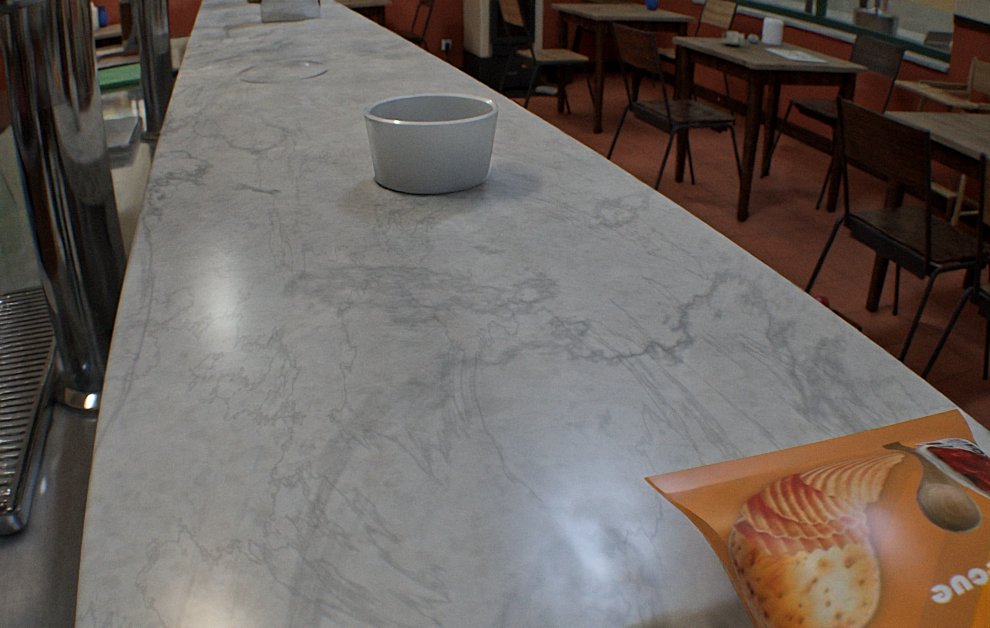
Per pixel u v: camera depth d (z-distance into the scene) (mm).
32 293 762
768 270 381
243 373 294
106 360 606
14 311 723
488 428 266
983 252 2100
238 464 246
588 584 203
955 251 2096
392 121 450
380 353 309
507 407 277
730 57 3271
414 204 457
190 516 222
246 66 909
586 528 222
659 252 398
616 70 6754
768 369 299
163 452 249
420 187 468
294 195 474
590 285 363
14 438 535
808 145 4810
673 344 316
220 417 268
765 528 170
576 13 4652
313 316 335
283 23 1308
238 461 247
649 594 199
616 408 276
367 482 240
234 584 199
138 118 1468
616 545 216
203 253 397
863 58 3804
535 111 5336
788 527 166
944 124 2351
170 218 444
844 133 2163
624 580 204
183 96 766
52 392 612
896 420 266
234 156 555
